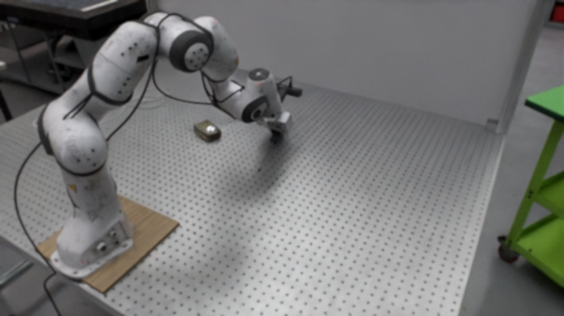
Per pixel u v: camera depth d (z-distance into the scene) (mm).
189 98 1878
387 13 1617
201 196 1322
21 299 2045
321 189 1343
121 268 1076
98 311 1985
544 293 2014
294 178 1388
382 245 1139
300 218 1232
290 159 1477
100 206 1054
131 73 947
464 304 1977
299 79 1984
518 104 3582
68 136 889
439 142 1547
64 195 1338
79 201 1033
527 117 3399
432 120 1679
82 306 2009
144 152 1531
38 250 1035
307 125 1665
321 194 1319
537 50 4593
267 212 1256
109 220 1084
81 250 1044
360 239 1158
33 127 1697
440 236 1161
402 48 1655
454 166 1425
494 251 2242
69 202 1310
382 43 1687
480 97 1594
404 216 1230
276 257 1112
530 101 1667
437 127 1634
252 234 1182
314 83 1952
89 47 3107
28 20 3330
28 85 4097
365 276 1054
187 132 1640
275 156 1494
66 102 963
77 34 3101
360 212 1248
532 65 4258
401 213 1240
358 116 1716
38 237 1186
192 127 1670
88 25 2919
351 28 1723
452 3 1480
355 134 1604
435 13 1527
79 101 967
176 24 996
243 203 1291
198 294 1020
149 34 953
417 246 1133
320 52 1854
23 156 1525
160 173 1425
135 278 1063
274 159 1479
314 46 1854
